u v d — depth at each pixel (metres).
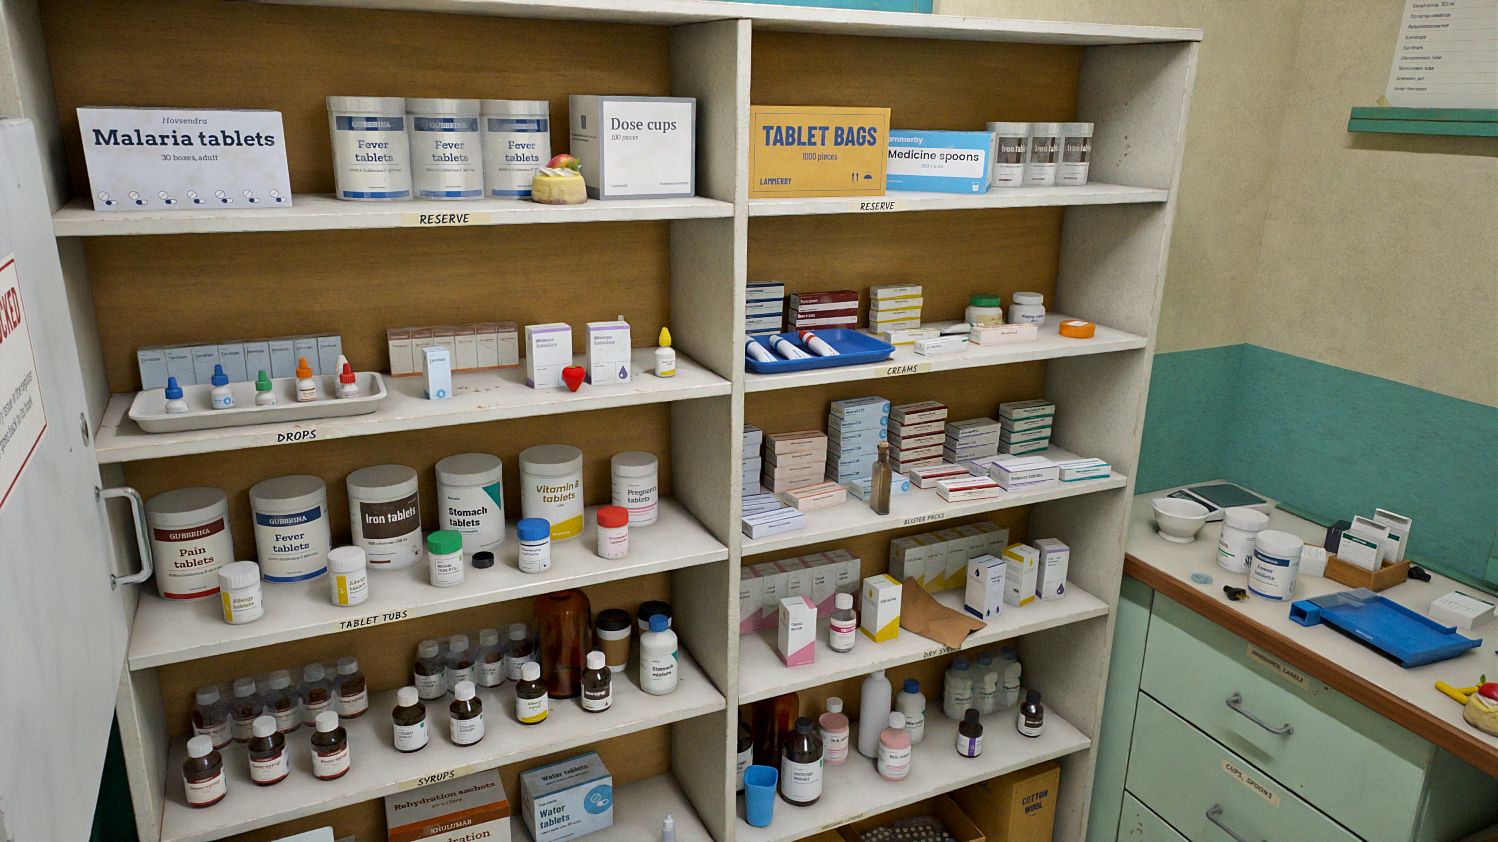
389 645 1.808
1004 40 1.939
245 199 1.353
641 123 1.556
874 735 2.187
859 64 1.880
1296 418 2.446
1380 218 2.216
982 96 2.013
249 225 1.287
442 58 1.577
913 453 2.093
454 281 1.678
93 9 1.380
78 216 1.230
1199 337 2.478
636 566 1.665
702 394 1.628
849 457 2.025
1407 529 2.081
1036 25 1.694
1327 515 2.404
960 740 2.216
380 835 1.905
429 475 1.752
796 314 1.908
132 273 1.483
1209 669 2.066
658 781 2.120
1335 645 1.856
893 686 2.360
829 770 2.166
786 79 1.827
